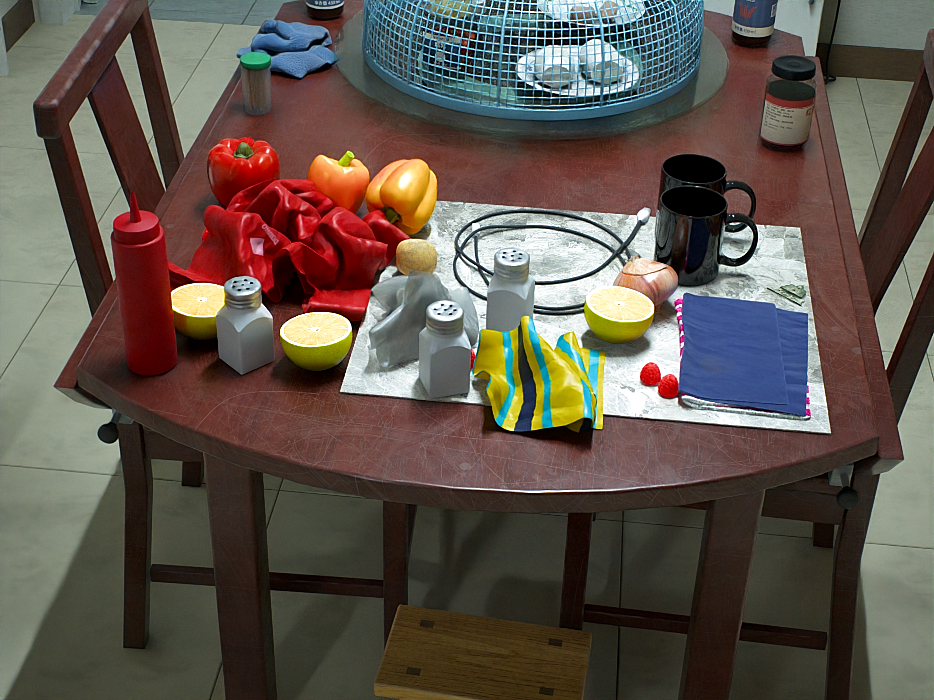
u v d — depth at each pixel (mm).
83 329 3076
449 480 1501
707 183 1827
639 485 1502
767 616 2438
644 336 1719
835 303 1793
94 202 3516
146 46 2210
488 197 1989
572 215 1941
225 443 1546
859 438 1575
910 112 2127
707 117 2208
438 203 1966
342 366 1660
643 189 2018
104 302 1815
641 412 1599
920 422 2883
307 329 1637
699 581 1956
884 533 2614
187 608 2420
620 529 2606
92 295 1982
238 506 1958
